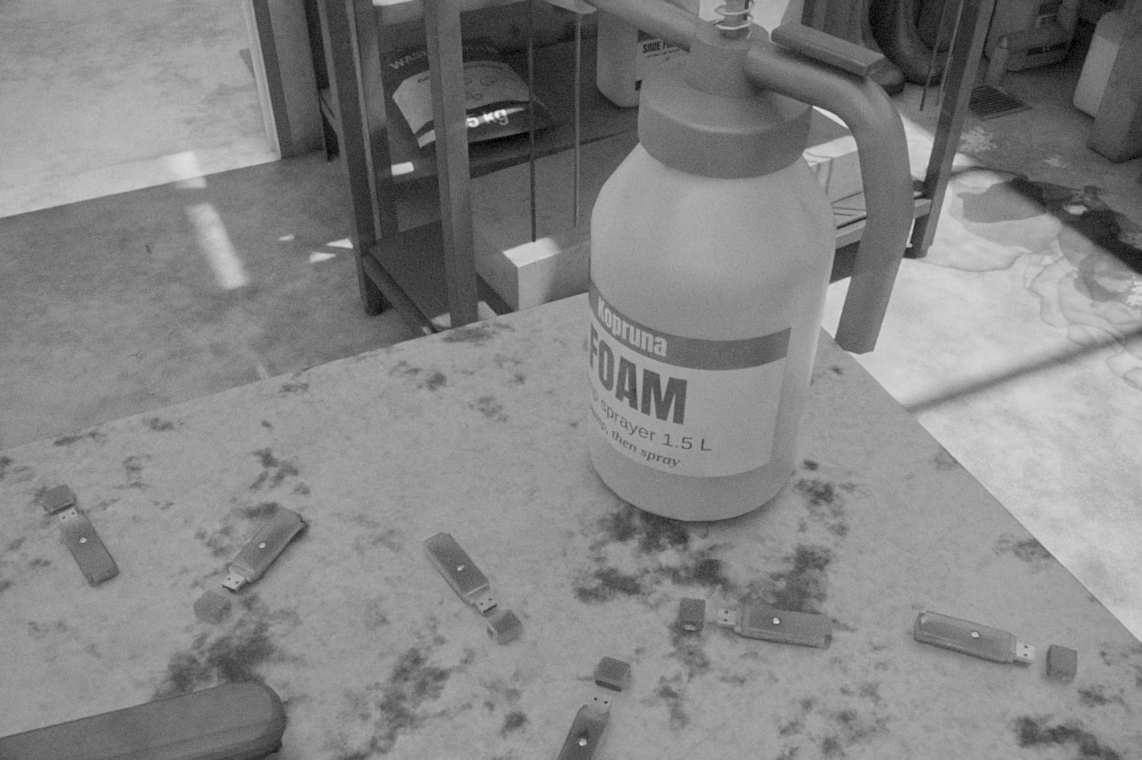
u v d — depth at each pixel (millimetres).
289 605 575
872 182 460
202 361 1970
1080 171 2471
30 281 2148
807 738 519
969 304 2103
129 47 2931
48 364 1962
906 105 2702
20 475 644
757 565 596
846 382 708
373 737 518
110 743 478
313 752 512
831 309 2090
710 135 480
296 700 533
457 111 1444
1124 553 1646
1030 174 2461
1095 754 513
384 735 519
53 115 2649
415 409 688
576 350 731
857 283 492
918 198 2127
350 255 2217
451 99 1429
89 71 2825
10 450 660
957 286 2146
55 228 2286
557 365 720
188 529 614
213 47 2933
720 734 520
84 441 666
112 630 563
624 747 515
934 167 2091
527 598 579
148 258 2207
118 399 1894
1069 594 582
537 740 517
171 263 2194
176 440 667
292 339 2017
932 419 1863
